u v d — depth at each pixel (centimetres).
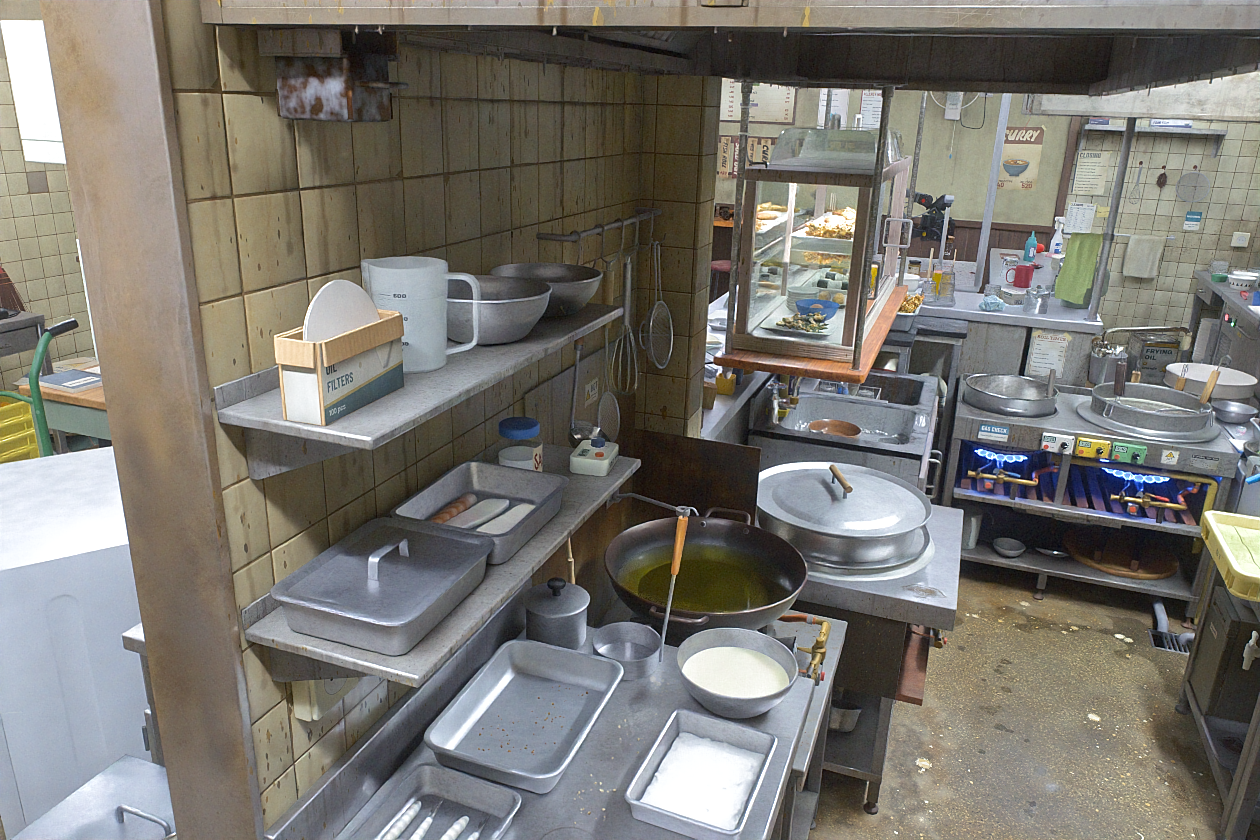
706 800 129.0
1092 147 613.3
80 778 191.0
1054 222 632.7
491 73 135.8
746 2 67.8
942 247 470.6
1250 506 295.3
